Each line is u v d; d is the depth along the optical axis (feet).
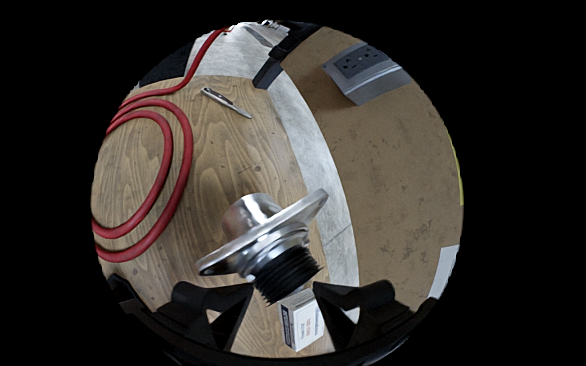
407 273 0.404
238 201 0.317
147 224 0.435
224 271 0.246
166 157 0.482
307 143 5.590
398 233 0.453
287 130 5.082
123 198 0.358
